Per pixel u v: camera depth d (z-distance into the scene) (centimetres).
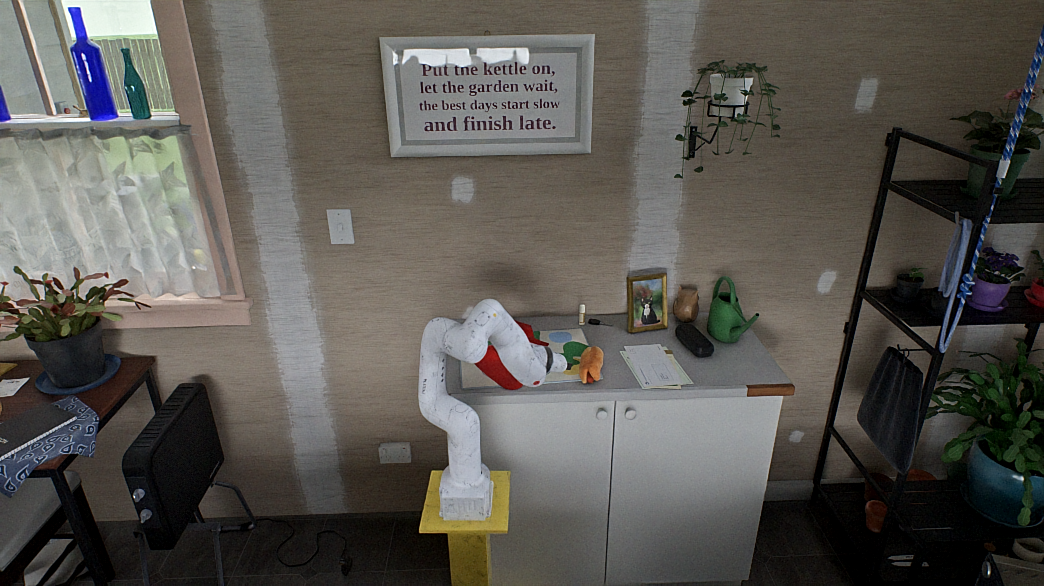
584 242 209.2
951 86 192.3
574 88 188.0
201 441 213.8
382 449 236.7
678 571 209.3
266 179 197.0
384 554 234.7
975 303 200.7
